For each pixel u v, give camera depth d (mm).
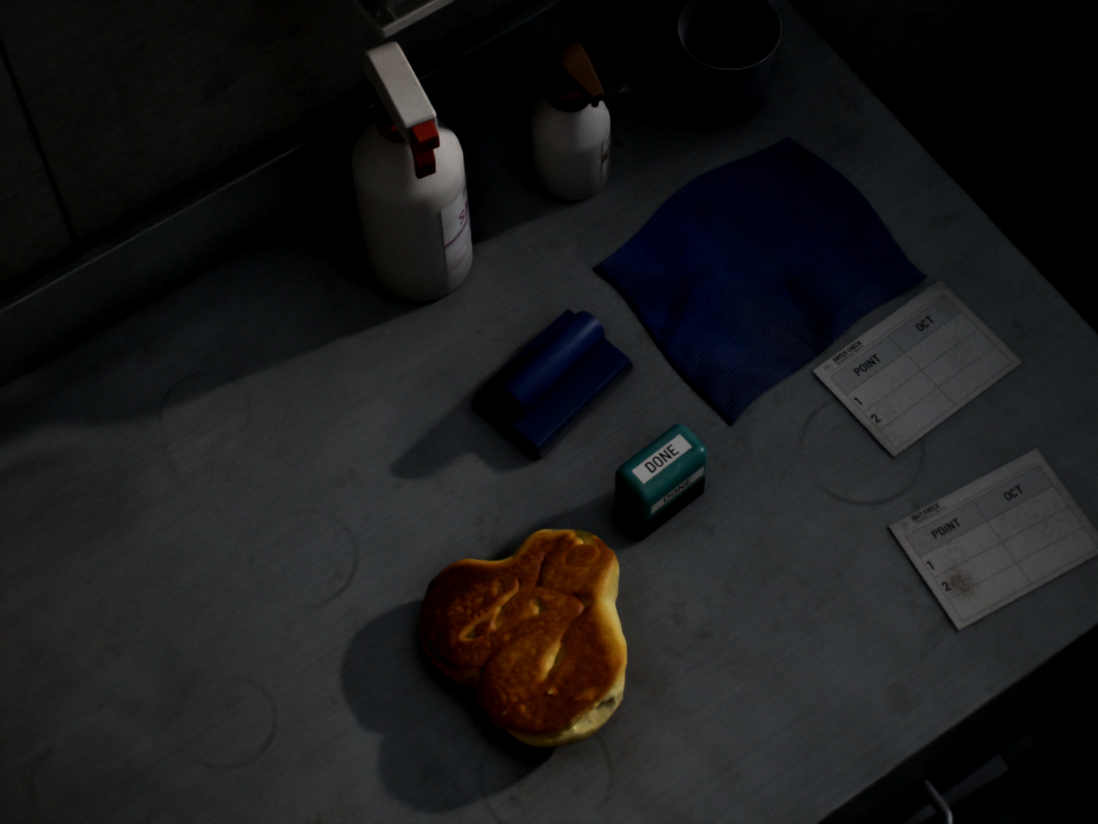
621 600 1613
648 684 1581
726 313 1731
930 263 1754
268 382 1703
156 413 1690
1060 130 2655
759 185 1790
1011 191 2704
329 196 1780
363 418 1688
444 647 1553
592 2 1801
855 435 1679
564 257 1758
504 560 1588
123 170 1622
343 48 1674
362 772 1550
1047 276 2633
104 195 1631
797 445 1675
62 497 1656
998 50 2381
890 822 1710
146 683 1583
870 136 1815
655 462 1588
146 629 1603
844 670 1586
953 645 1595
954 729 1571
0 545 1637
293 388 1701
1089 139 2732
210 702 1576
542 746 1520
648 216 1777
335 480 1662
